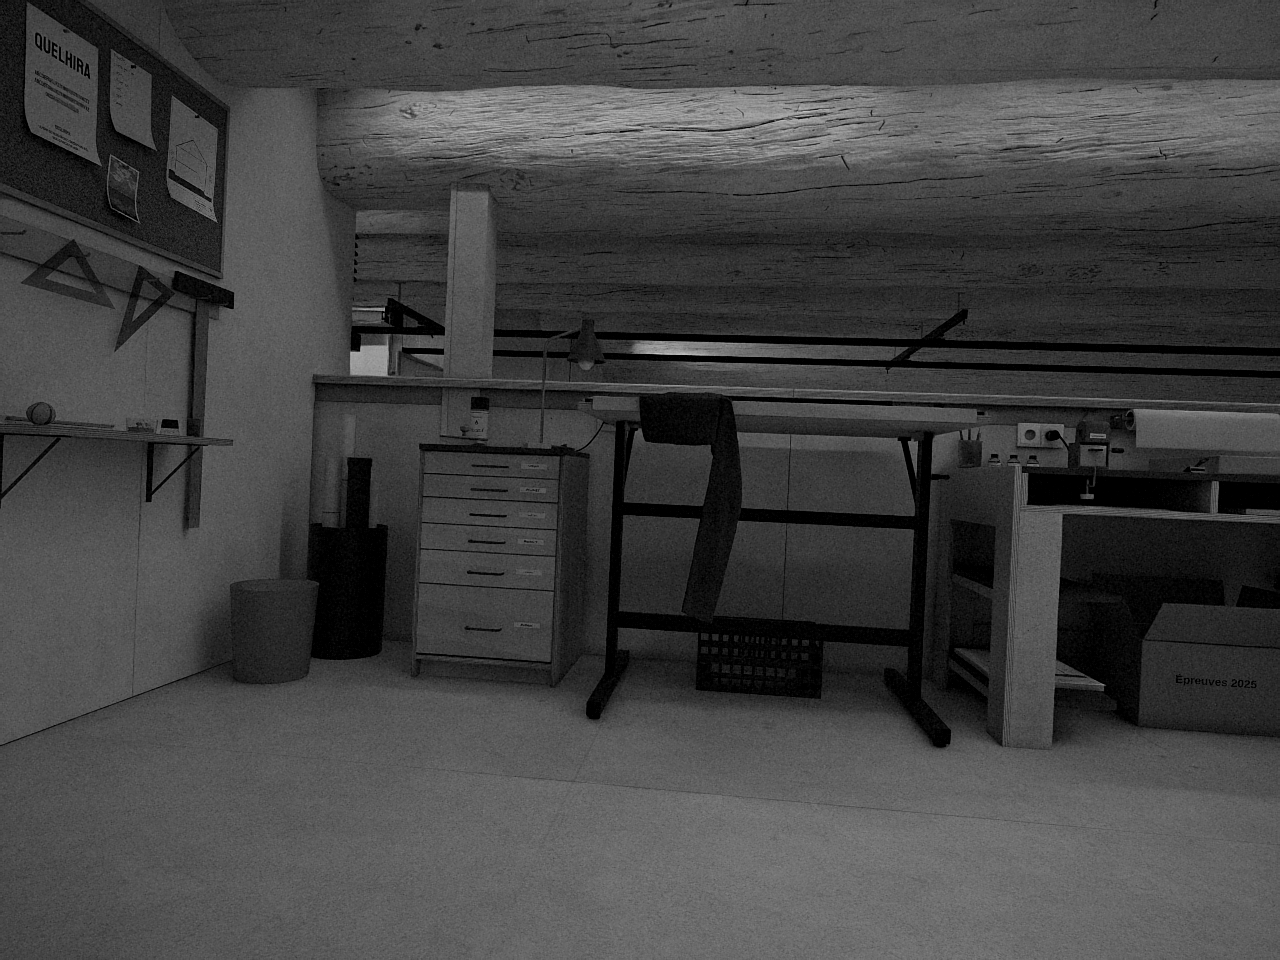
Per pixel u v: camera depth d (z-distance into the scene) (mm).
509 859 1418
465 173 3067
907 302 5878
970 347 5499
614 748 2015
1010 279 4868
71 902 1223
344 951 1131
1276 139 2714
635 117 2957
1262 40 2028
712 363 9226
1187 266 4665
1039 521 2154
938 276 4914
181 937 1147
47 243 1887
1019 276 4845
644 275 5143
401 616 3125
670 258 5013
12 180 1795
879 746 2122
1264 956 1220
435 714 2226
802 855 1483
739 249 4927
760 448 2966
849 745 2119
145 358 2245
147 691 2320
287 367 2969
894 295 5848
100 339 2082
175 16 2270
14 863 1330
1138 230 3818
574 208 3228
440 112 3037
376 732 2056
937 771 1954
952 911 1310
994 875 1439
